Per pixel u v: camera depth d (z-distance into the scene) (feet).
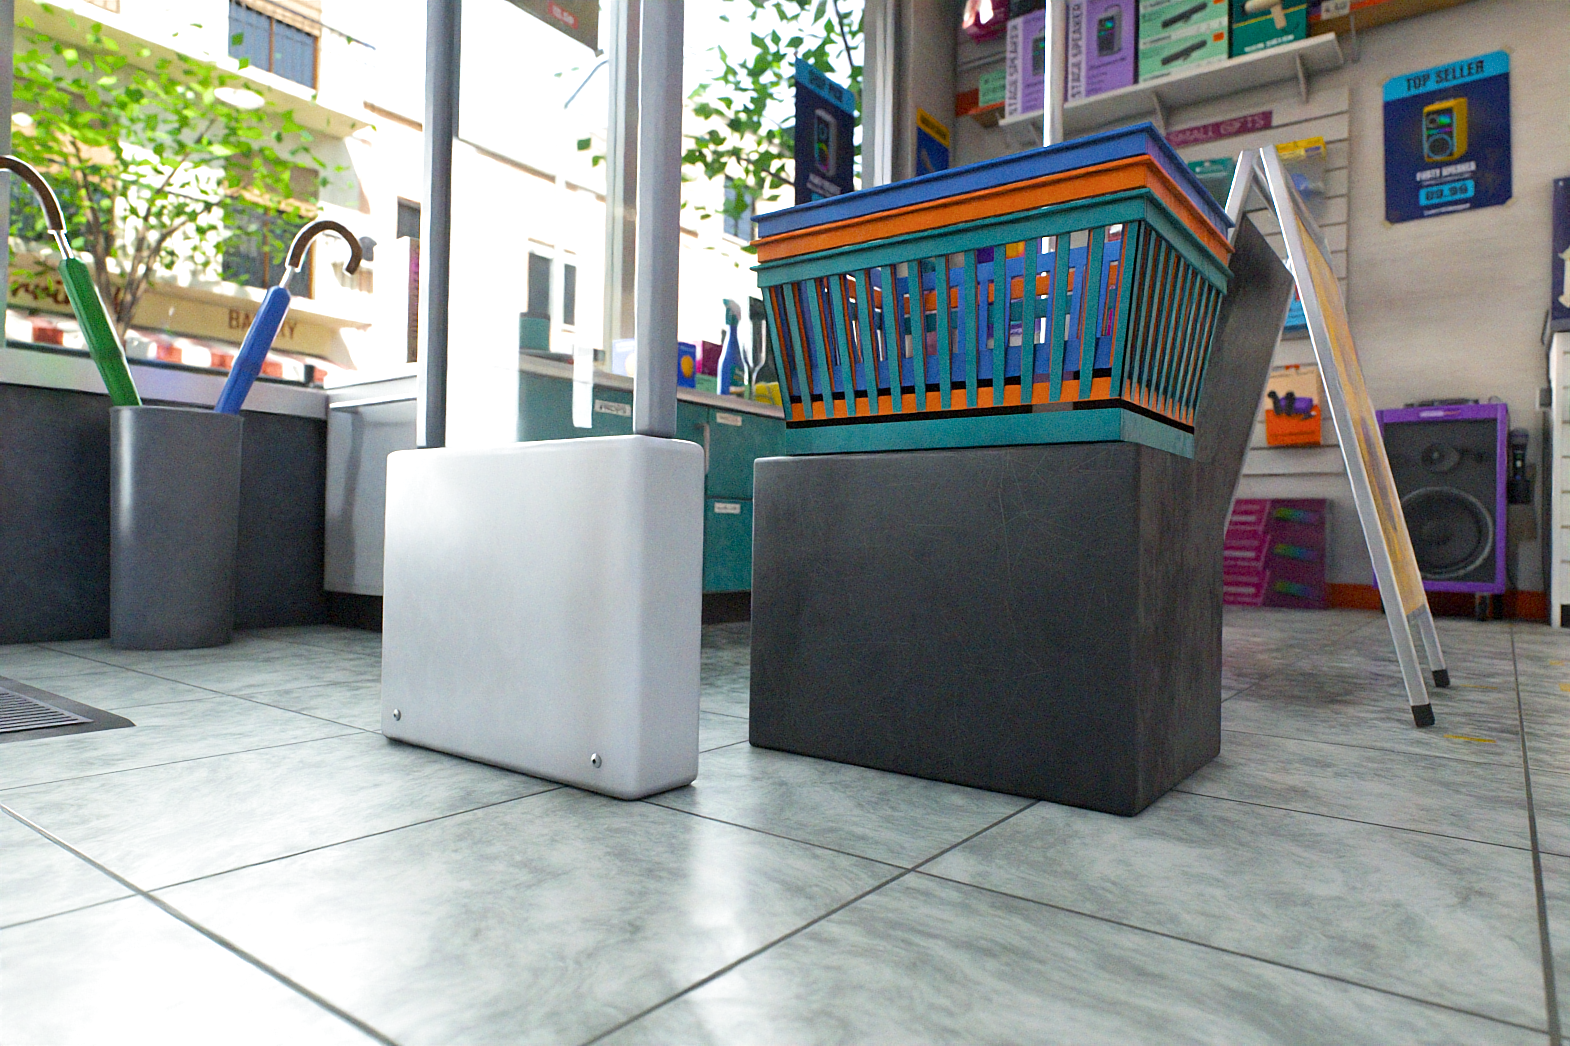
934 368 2.981
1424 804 2.715
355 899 1.867
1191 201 2.829
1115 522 2.551
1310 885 2.048
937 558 2.867
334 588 6.931
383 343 7.023
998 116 13.712
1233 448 5.382
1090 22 12.600
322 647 5.776
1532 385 10.336
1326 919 1.862
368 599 6.775
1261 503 11.384
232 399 5.817
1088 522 2.594
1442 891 2.027
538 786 2.721
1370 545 3.996
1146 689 2.587
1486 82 10.619
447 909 1.827
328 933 1.708
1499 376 10.510
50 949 1.622
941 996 1.518
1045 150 2.676
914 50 13.556
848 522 3.061
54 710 3.557
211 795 2.566
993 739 2.749
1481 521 9.544
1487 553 9.556
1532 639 7.856
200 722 3.512
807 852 2.198
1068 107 12.696
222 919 1.760
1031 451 2.697
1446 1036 1.424
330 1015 1.421
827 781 2.840
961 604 2.817
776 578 3.231
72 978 1.521
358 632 6.645
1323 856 2.241
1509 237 10.480
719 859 2.138
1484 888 2.050
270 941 1.671
